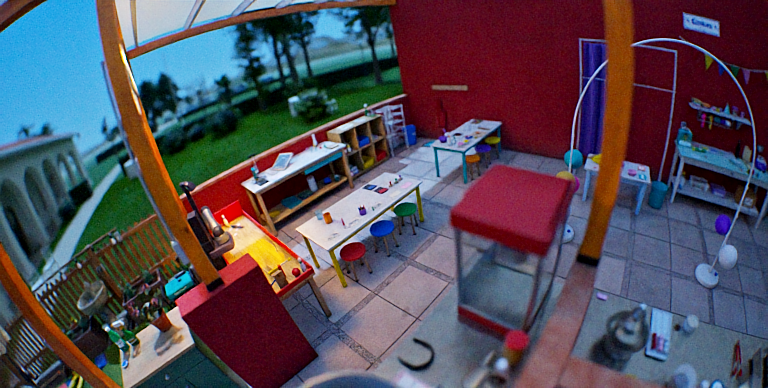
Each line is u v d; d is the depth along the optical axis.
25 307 0.451
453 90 5.207
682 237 2.219
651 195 2.788
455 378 1.093
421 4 4.643
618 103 0.778
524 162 4.504
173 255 3.164
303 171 4.005
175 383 1.219
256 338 1.652
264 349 1.713
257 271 1.592
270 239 2.749
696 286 1.653
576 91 3.661
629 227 2.651
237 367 1.558
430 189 4.258
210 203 3.523
